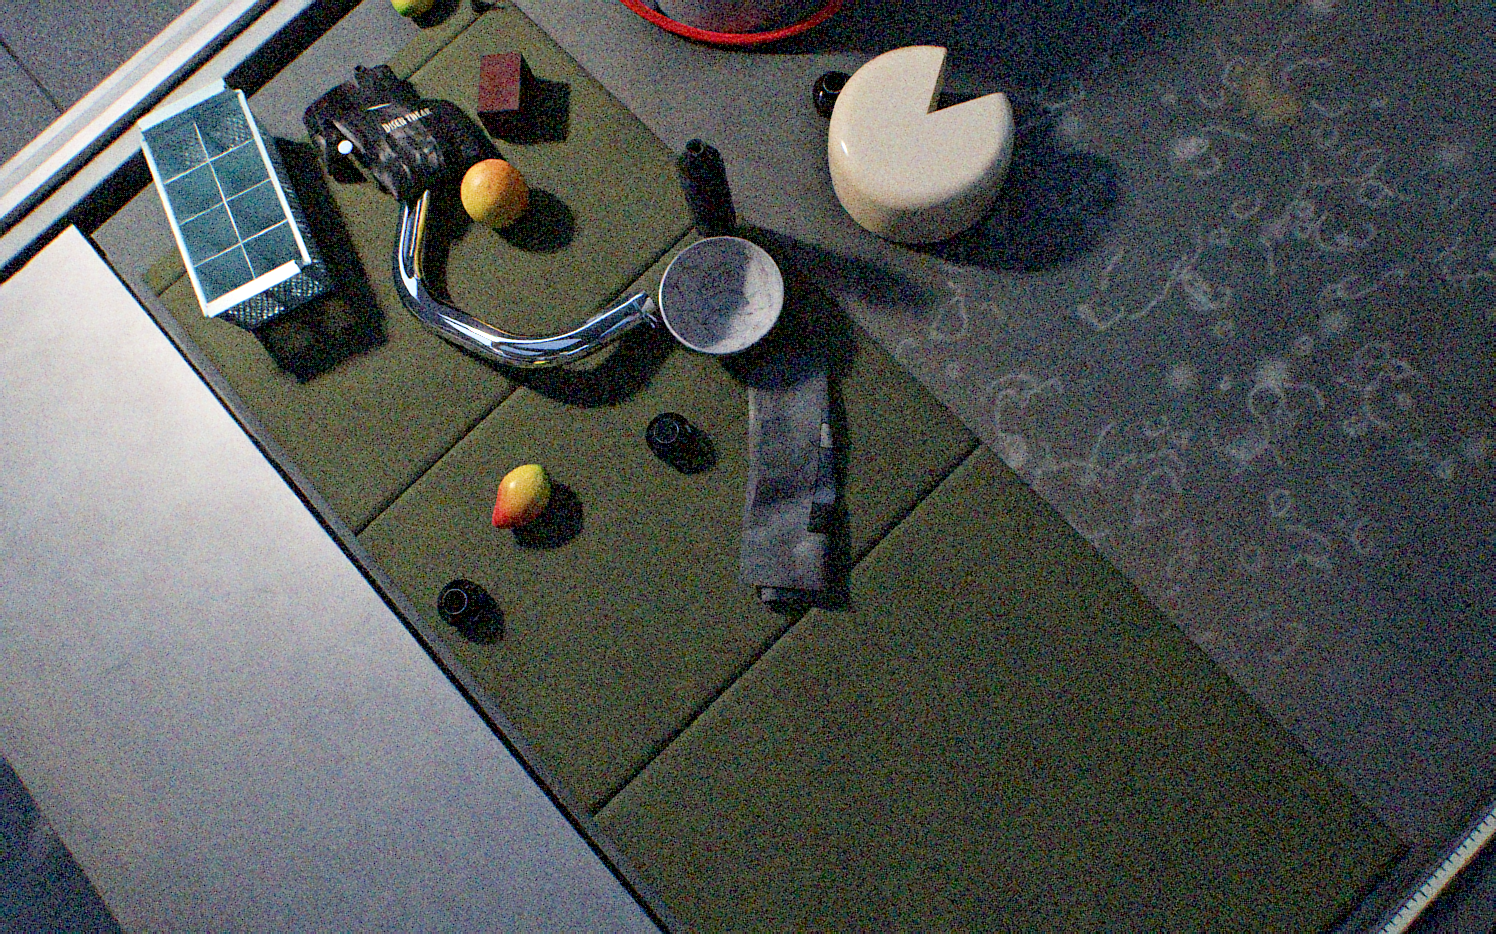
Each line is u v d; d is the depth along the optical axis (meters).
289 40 1.275
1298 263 1.080
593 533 1.089
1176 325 1.078
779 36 1.167
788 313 1.122
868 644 1.036
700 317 1.122
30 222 1.227
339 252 1.192
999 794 0.993
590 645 1.064
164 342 1.191
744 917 0.991
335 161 1.182
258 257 1.150
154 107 1.246
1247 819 0.966
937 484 1.065
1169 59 1.146
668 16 1.220
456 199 1.192
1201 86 1.135
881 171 1.043
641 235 1.159
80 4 2.401
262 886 1.043
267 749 1.074
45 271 1.228
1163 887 0.960
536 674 1.062
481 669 1.069
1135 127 1.132
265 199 1.160
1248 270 1.084
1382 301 1.062
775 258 1.137
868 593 1.048
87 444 1.172
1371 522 1.015
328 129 1.160
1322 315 1.065
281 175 1.183
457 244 1.179
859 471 1.076
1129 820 0.976
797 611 1.051
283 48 1.277
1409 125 1.101
